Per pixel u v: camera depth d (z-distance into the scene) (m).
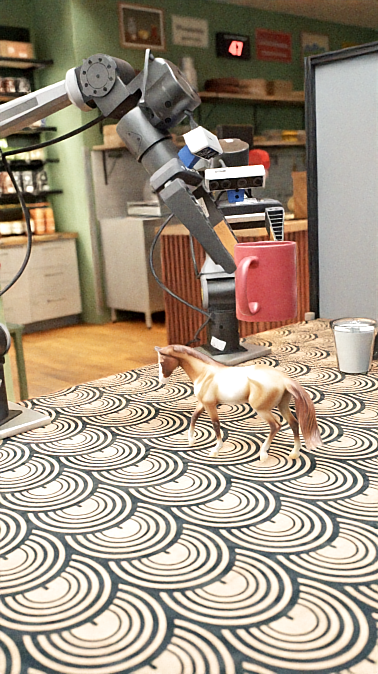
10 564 0.676
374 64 1.514
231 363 1.354
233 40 6.450
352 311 1.685
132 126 0.857
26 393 3.140
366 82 1.537
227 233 0.928
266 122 6.996
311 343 1.500
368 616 0.562
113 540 0.710
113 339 5.294
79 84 0.878
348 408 1.066
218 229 0.930
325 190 1.674
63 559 0.679
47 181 5.761
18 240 5.482
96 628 0.569
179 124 6.225
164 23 5.942
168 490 0.818
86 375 4.305
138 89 0.855
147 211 5.657
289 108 7.206
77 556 0.683
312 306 1.754
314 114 1.646
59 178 5.947
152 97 0.839
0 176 5.516
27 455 0.957
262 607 0.583
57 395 1.233
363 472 0.834
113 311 5.902
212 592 0.609
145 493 0.814
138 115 0.856
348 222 1.643
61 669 0.522
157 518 0.751
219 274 1.401
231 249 0.930
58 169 5.931
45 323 5.844
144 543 0.700
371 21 7.591
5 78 5.427
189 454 0.924
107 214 5.808
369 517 0.724
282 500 0.775
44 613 0.593
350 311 1.689
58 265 5.792
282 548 0.674
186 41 6.153
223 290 1.383
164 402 1.154
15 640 0.560
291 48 7.104
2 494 0.836
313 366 1.316
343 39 7.672
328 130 1.634
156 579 0.634
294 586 0.610
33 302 5.665
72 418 1.102
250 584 0.617
